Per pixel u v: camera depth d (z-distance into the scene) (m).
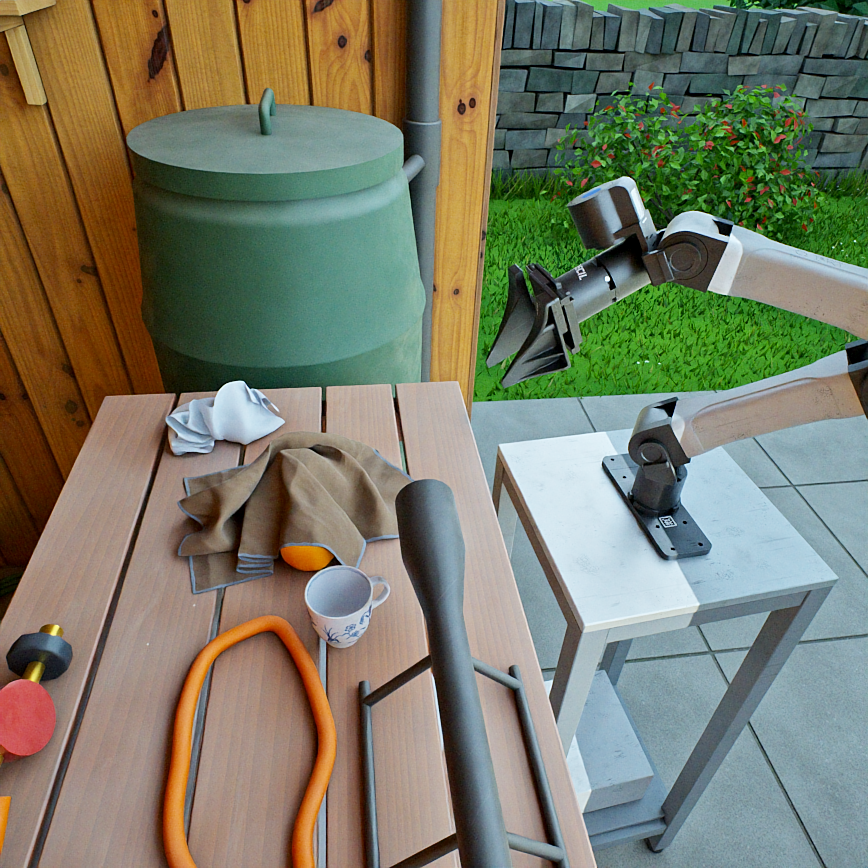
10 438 1.611
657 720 1.581
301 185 0.888
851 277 0.641
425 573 0.564
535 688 0.606
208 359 1.005
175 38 1.158
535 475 0.952
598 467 0.972
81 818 0.504
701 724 1.577
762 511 0.912
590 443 1.017
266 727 0.567
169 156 0.901
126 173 1.281
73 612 0.651
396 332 1.086
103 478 0.805
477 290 1.575
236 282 0.939
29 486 1.708
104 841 0.493
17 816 0.504
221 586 0.682
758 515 0.905
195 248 0.926
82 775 0.529
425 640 0.643
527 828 0.512
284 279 0.942
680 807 1.210
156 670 0.605
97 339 1.484
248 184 0.873
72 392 1.557
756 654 0.944
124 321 1.467
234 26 1.163
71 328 1.460
